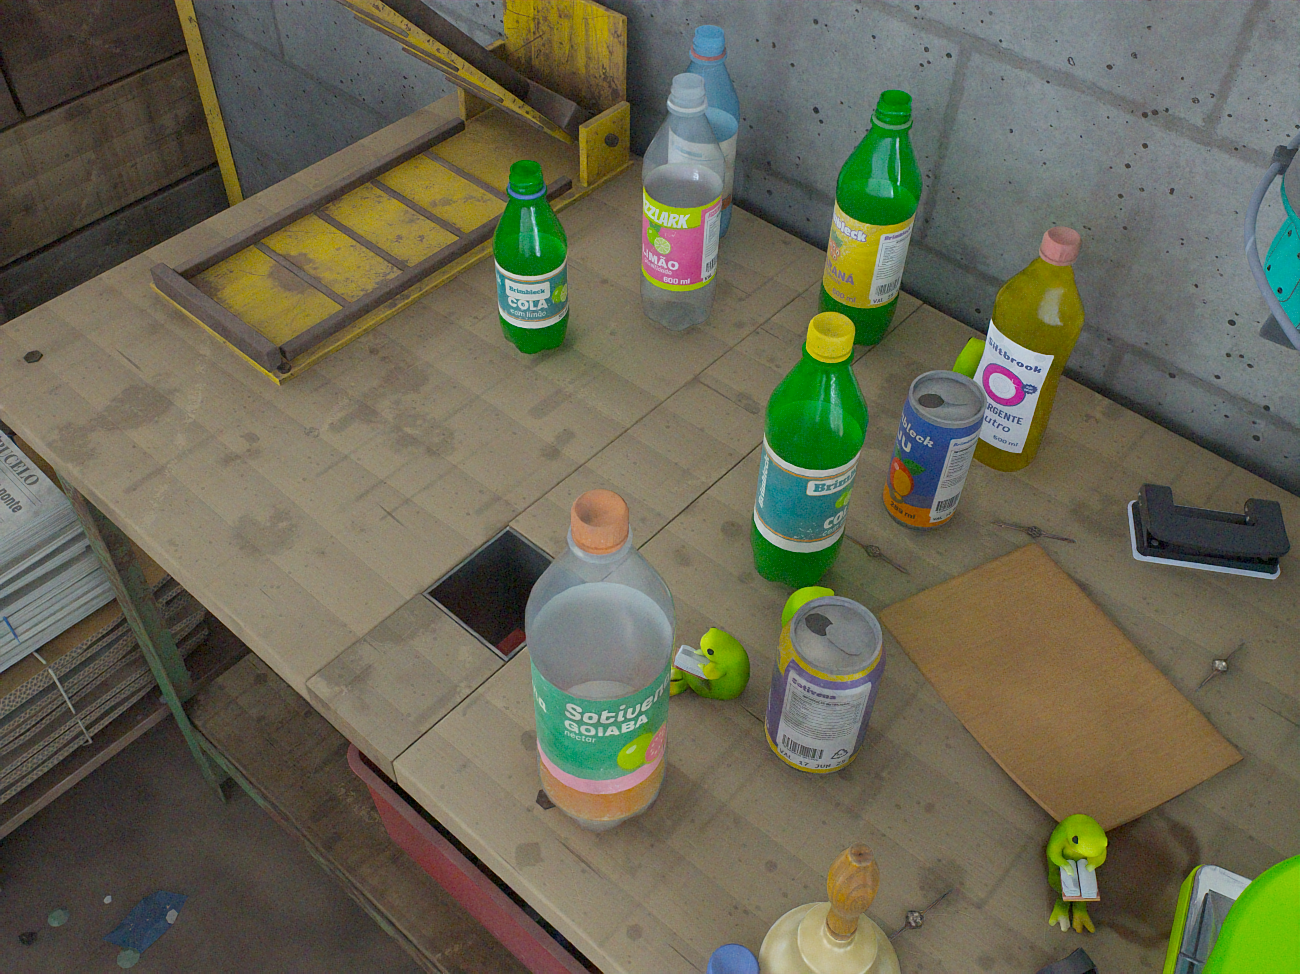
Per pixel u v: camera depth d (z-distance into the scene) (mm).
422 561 926
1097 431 1033
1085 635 887
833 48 1079
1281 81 843
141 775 1639
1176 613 908
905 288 1177
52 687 1453
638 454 1005
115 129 2019
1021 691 854
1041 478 996
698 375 1070
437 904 1323
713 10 1147
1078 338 1074
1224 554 931
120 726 1563
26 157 1928
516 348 1088
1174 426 1057
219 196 2244
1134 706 848
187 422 1019
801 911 739
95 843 1573
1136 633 895
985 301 1120
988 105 1007
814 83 1115
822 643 739
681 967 726
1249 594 921
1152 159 937
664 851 775
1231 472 1005
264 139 1886
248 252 1159
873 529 956
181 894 1531
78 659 1457
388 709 839
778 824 788
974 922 748
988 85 997
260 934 1499
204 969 1470
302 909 1521
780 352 1092
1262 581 929
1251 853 782
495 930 1272
